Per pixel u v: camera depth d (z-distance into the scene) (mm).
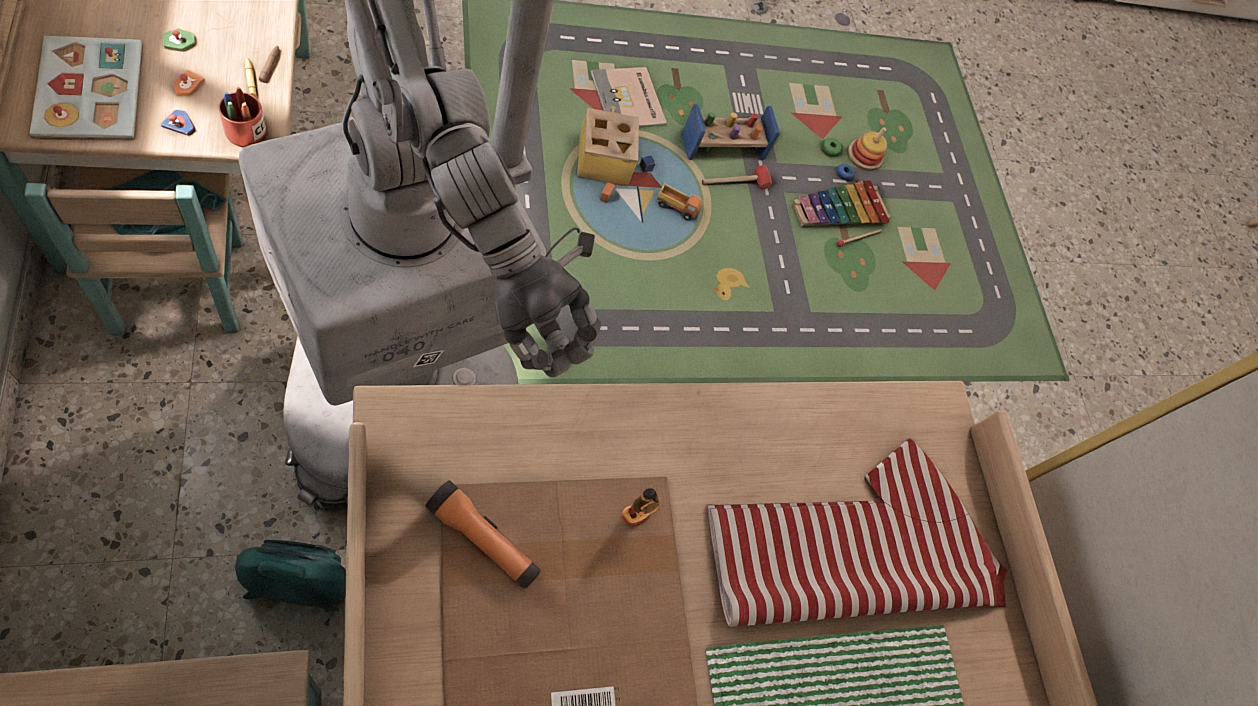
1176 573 1094
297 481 1825
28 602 1720
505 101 1246
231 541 1858
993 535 1262
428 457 1115
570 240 2389
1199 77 3428
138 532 1823
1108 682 1199
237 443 1949
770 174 2665
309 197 1277
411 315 1280
